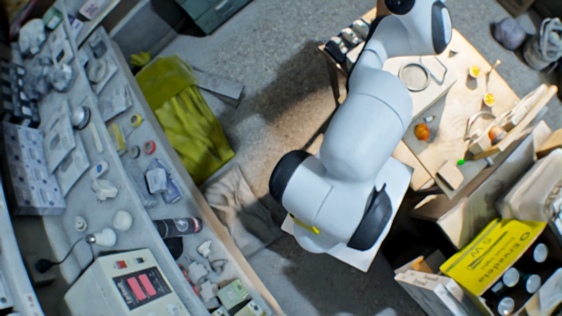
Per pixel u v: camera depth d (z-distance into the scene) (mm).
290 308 1761
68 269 740
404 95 401
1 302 274
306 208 437
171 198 1049
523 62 1614
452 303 660
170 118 1719
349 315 1683
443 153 976
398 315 1621
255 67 2002
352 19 1901
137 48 2023
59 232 796
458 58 998
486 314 624
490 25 1690
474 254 772
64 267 729
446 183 954
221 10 1917
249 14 2074
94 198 788
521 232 635
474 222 889
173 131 1755
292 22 1990
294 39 1969
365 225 408
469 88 978
